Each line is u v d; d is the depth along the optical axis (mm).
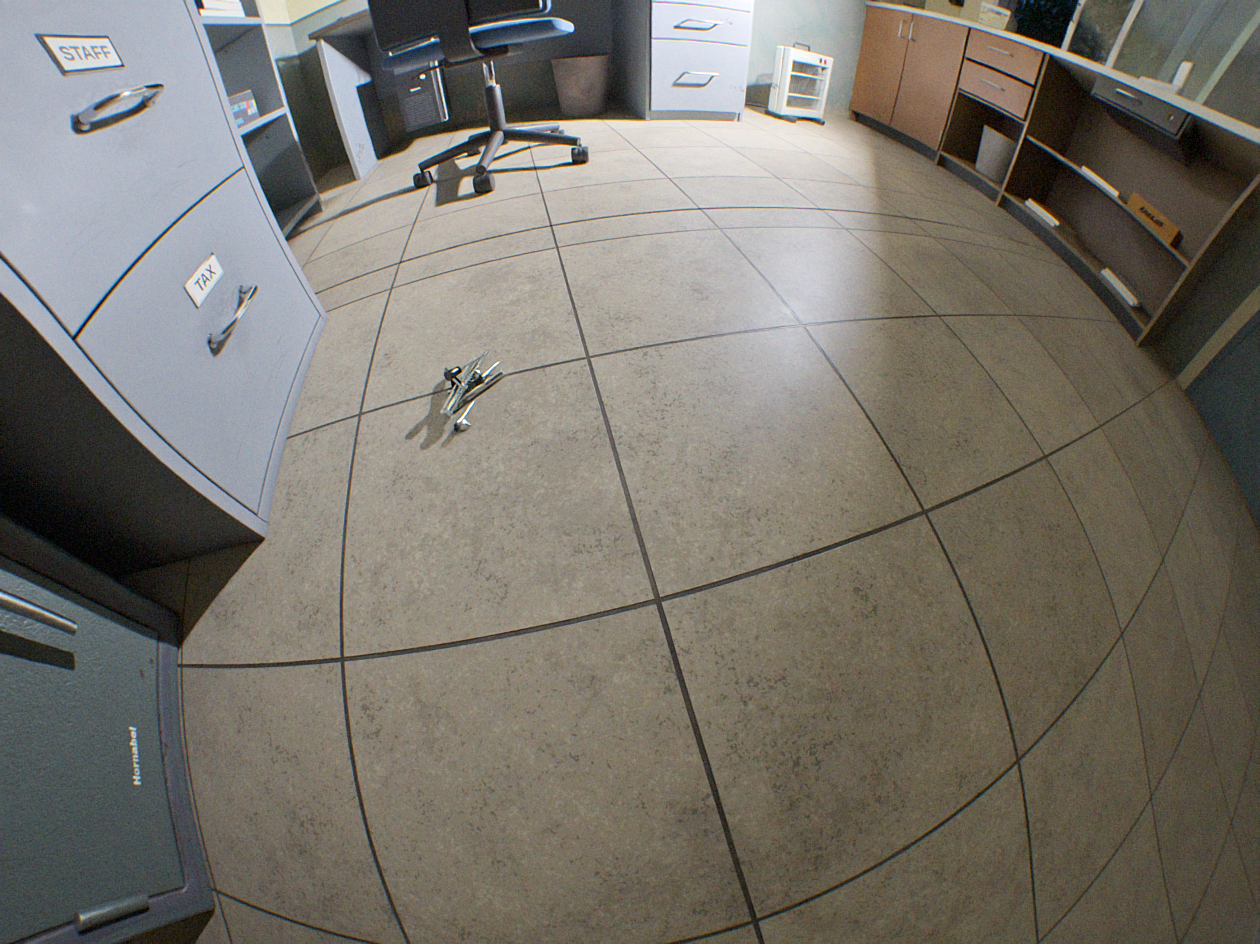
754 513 413
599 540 400
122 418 175
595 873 239
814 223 777
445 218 814
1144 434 485
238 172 301
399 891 207
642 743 302
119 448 188
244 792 226
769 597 367
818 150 1183
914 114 1336
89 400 133
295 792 245
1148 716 196
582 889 229
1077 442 464
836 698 313
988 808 223
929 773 262
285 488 432
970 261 767
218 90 180
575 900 223
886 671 322
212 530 343
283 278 472
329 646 334
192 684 280
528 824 262
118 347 161
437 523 409
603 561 389
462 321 585
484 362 533
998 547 379
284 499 424
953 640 330
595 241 705
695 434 465
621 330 560
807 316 584
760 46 1416
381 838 237
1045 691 278
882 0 982
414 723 303
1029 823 193
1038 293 740
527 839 254
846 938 175
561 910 216
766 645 343
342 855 217
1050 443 461
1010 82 673
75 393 117
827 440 460
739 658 338
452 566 385
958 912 156
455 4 422
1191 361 558
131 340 179
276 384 459
